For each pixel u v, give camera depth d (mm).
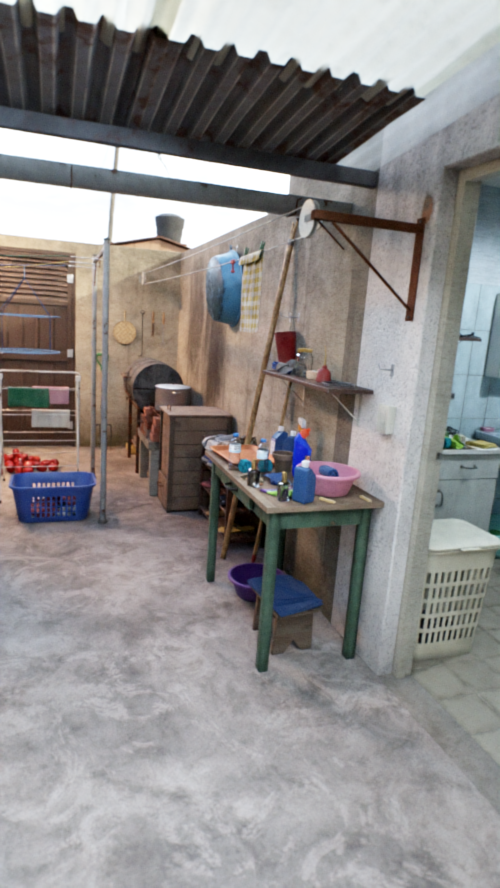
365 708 2169
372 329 2404
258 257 2488
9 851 1504
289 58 1615
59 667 2294
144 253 5868
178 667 2346
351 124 1974
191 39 1541
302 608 2435
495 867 1551
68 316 5768
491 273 3658
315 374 2676
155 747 1901
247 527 3749
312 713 2121
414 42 1522
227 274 3964
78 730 1955
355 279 2537
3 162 2087
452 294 2040
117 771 1791
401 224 2039
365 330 2458
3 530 3663
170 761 1846
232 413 4301
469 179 1937
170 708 2096
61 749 1865
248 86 1760
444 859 1564
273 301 3487
